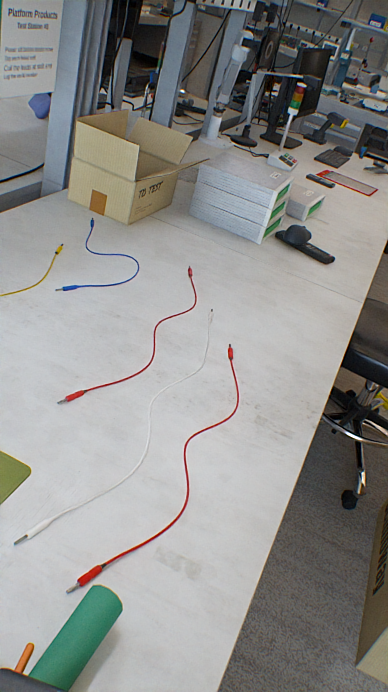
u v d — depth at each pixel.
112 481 0.809
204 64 7.102
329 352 1.257
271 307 1.365
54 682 0.532
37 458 0.810
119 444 0.871
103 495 0.785
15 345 1.006
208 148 2.414
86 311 1.152
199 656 0.636
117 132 1.681
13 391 0.909
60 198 1.590
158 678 0.606
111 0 1.483
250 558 0.760
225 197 1.662
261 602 1.653
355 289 1.576
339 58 4.120
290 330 1.295
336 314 1.420
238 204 1.659
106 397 0.953
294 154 2.707
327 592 1.737
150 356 1.079
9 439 0.826
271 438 0.971
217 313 1.277
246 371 1.117
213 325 1.230
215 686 0.613
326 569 1.806
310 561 1.816
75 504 0.761
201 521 0.790
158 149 1.715
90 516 0.752
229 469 0.886
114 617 0.608
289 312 1.366
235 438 0.948
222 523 0.796
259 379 1.106
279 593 1.693
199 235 1.617
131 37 2.174
